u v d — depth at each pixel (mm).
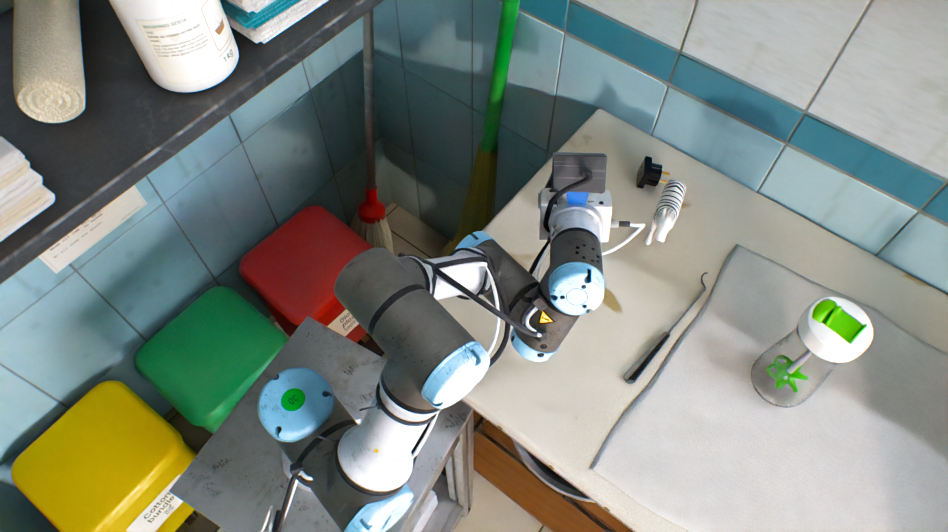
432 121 1585
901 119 850
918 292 982
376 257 669
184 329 1439
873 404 889
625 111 1155
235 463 948
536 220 1048
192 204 1370
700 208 1062
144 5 693
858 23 804
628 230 1039
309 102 1491
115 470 1279
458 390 633
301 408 779
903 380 907
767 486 832
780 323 953
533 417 879
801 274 998
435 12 1298
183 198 1341
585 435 867
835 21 818
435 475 951
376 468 711
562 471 848
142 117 782
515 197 1074
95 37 856
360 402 997
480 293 804
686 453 854
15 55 752
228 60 802
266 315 1831
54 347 1279
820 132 938
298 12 868
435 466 947
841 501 822
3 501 1260
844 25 814
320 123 1565
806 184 1016
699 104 1041
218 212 1447
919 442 862
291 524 905
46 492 1256
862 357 925
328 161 1672
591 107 1202
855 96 868
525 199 1070
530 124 1351
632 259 1011
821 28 835
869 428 872
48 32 764
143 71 823
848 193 979
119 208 1207
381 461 705
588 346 934
